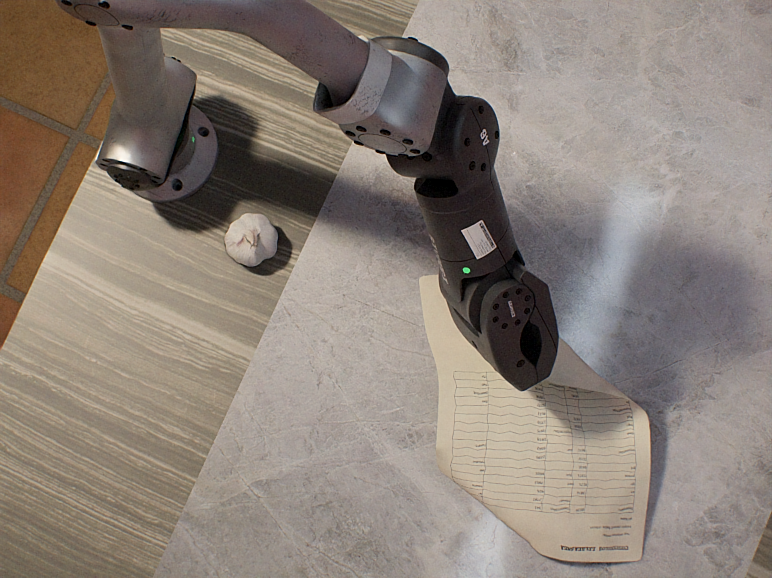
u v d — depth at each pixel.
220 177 1.125
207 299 1.102
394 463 1.070
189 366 1.090
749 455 1.069
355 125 0.781
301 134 1.133
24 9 2.028
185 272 1.107
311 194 1.121
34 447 1.075
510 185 1.121
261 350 1.091
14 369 1.089
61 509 1.063
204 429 1.078
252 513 1.062
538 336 0.947
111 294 1.103
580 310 1.097
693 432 1.074
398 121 0.767
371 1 1.160
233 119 1.137
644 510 1.049
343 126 0.792
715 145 1.129
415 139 0.779
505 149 1.128
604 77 1.143
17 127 1.984
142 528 1.060
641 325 1.094
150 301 1.102
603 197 1.119
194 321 1.098
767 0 1.160
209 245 1.112
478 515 1.061
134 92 0.880
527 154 1.127
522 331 0.975
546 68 1.145
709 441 1.072
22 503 1.064
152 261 1.109
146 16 0.666
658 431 1.074
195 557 1.054
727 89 1.140
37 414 1.081
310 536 1.058
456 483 1.046
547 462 1.027
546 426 1.032
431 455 1.072
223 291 1.103
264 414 1.080
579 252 1.108
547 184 1.121
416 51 0.778
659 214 1.115
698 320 1.095
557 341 0.954
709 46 1.149
